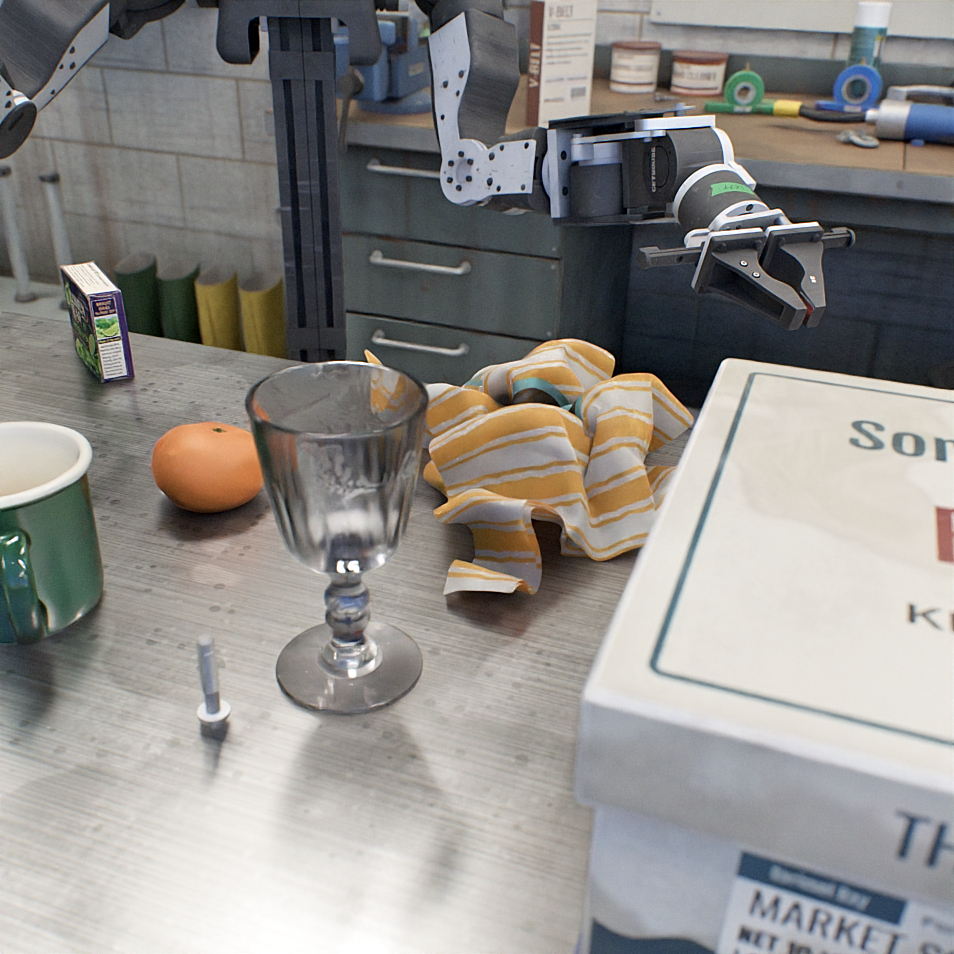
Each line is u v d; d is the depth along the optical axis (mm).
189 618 562
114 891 408
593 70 2329
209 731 487
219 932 393
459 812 447
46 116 2898
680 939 334
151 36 2682
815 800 284
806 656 312
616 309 2449
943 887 282
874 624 327
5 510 500
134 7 983
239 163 2758
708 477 408
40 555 520
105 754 472
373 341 2049
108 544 624
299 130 1045
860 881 291
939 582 348
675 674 303
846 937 309
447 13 978
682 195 794
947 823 273
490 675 526
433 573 605
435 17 993
